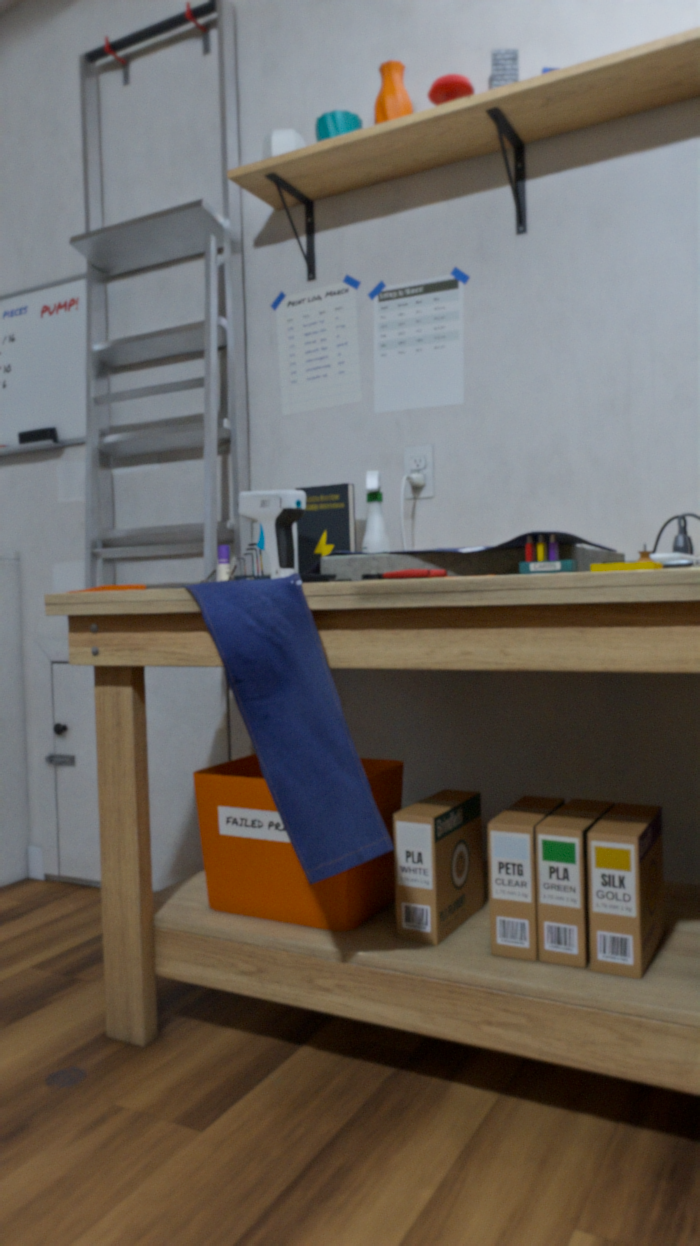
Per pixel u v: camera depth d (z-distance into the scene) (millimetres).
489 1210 1150
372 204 2052
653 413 1779
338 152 1893
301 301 2147
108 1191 1210
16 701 2601
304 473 2159
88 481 2310
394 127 1803
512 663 1219
